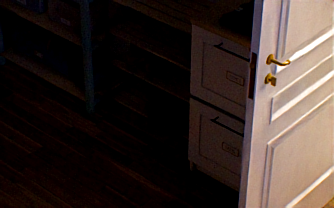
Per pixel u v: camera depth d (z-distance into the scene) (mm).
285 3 2732
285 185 3334
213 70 3522
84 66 4173
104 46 4666
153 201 3787
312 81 3141
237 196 3821
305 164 3404
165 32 4096
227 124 3608
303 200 3540
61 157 4043
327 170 3636
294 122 3146
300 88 3085
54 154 4062
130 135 4194
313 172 3506
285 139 3155
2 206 3750
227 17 3417
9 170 3959
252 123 2887
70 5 4121
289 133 3171
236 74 3438
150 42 4016
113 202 3779
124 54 4274
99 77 4375
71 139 4163
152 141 4155
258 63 2740
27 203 3768
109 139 4166
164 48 3971
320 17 2958
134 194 3825
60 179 3908
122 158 4042
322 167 3561
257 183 3116
